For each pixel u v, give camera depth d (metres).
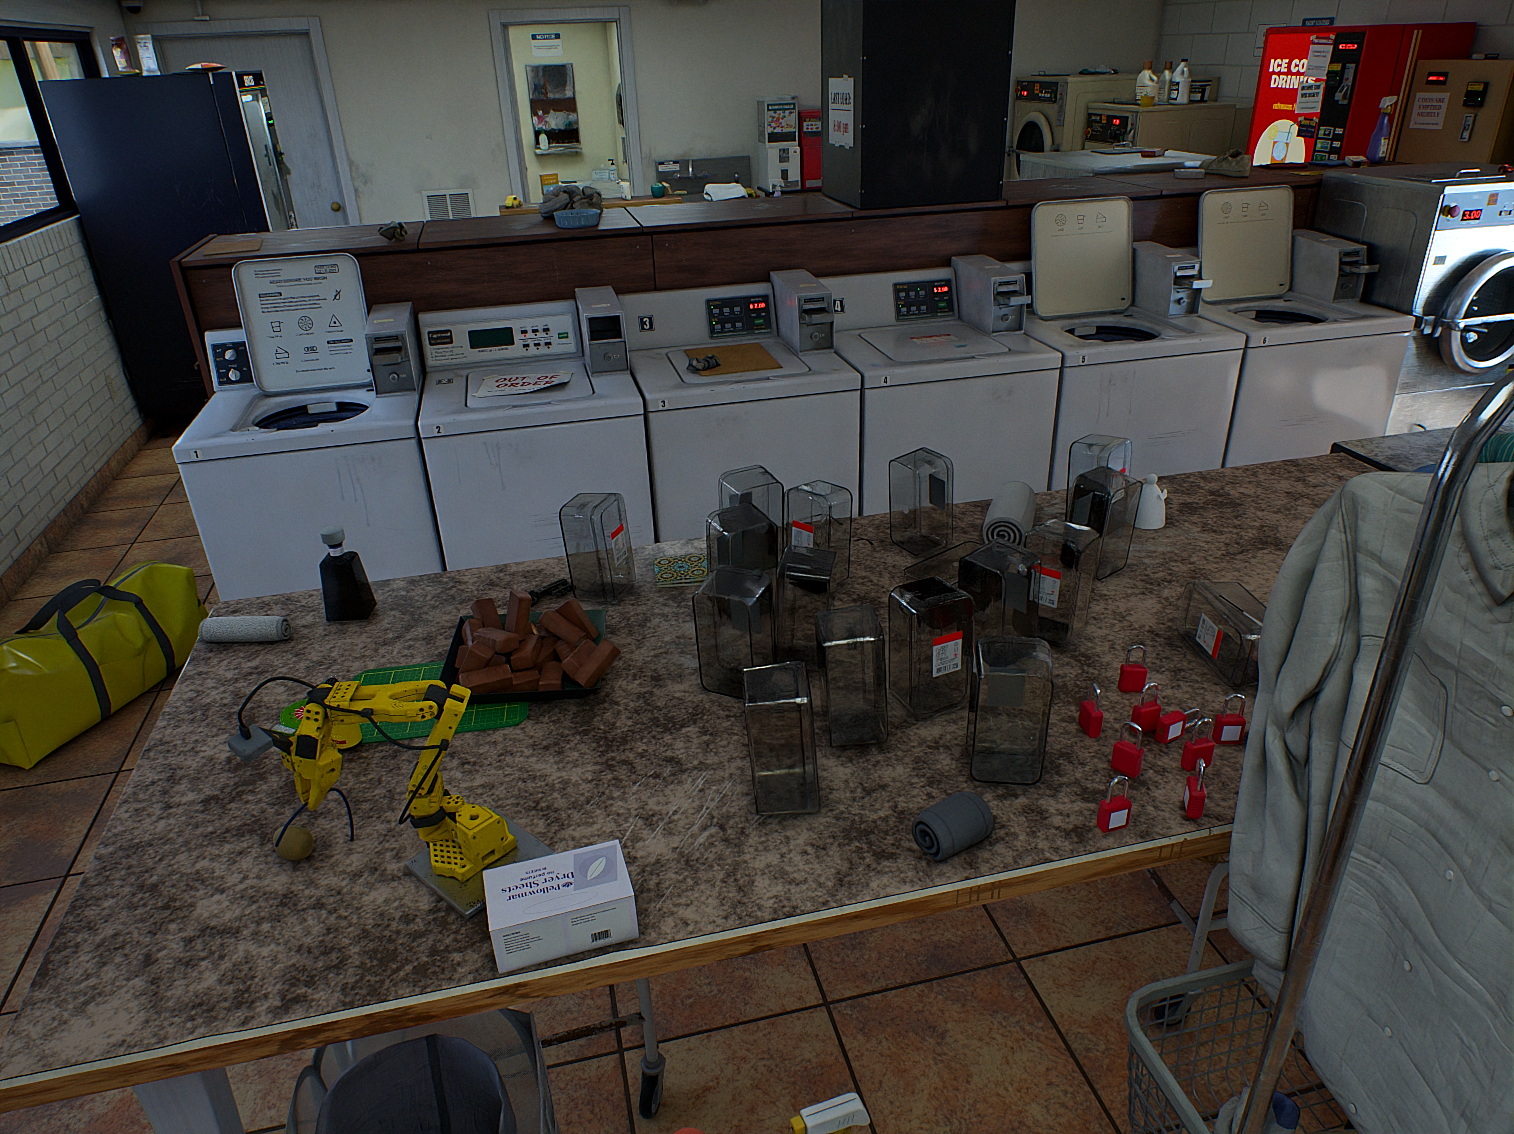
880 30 3.344
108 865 1.348
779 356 3.399
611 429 3.066
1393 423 3.862
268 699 1.691
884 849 1.328
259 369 3.247
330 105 6.700
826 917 1.240
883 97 3.440
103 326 5.324
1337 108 5.401
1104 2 7.592
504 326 3.415
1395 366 3.673
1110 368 3.397
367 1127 1.515
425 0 6.579
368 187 6.984
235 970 1.184
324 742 1.243
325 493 2.962
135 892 1.302
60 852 2.696
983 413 3.359
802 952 2.319
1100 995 2.186
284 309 3.222
